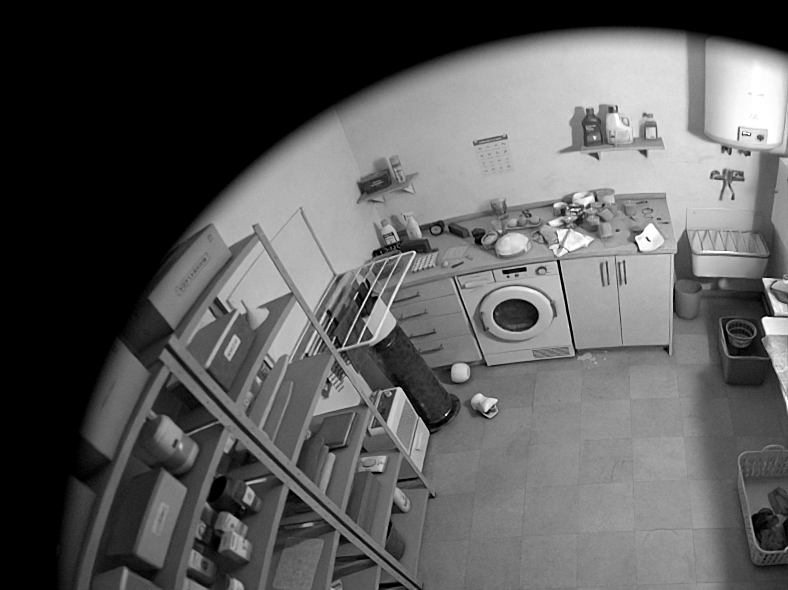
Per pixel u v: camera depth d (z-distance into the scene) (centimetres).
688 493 271.9
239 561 131.9
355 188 196.6
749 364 276.2
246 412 145.8
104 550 88.8
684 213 256.4
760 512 258.4
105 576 77.6
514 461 286.0
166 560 95.3
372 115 155.9
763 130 159.6
